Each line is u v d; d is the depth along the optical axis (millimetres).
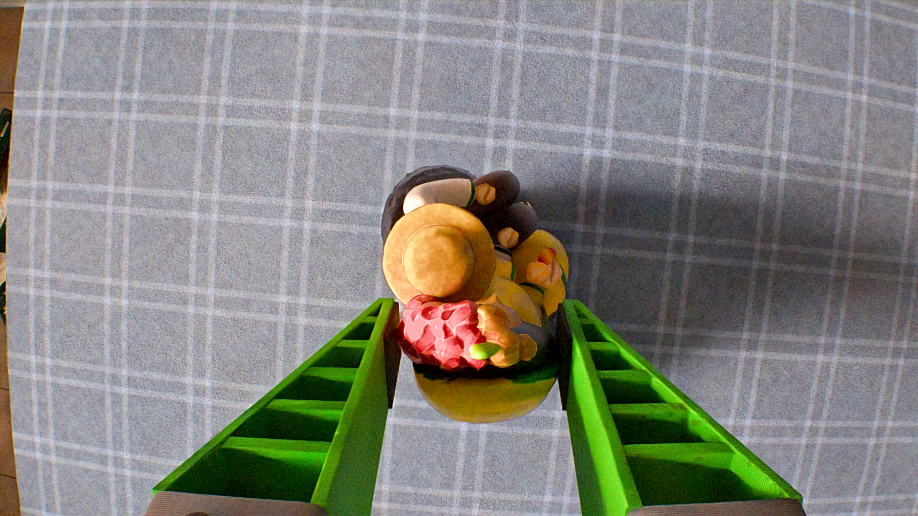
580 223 261
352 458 100
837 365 271
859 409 274
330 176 257
